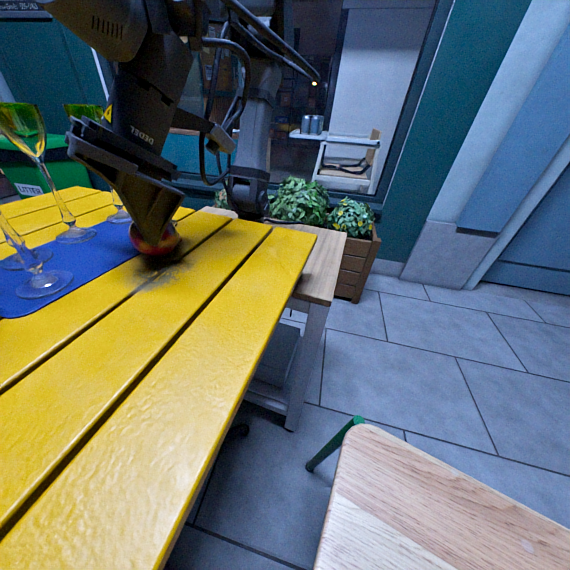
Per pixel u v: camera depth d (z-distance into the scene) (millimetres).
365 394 919
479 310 1354
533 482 723
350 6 1593
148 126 233
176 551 576
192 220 437
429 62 983
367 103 1865
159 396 177
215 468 710
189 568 556
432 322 1256
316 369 995
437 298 1422
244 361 205
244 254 349
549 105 926
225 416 168
